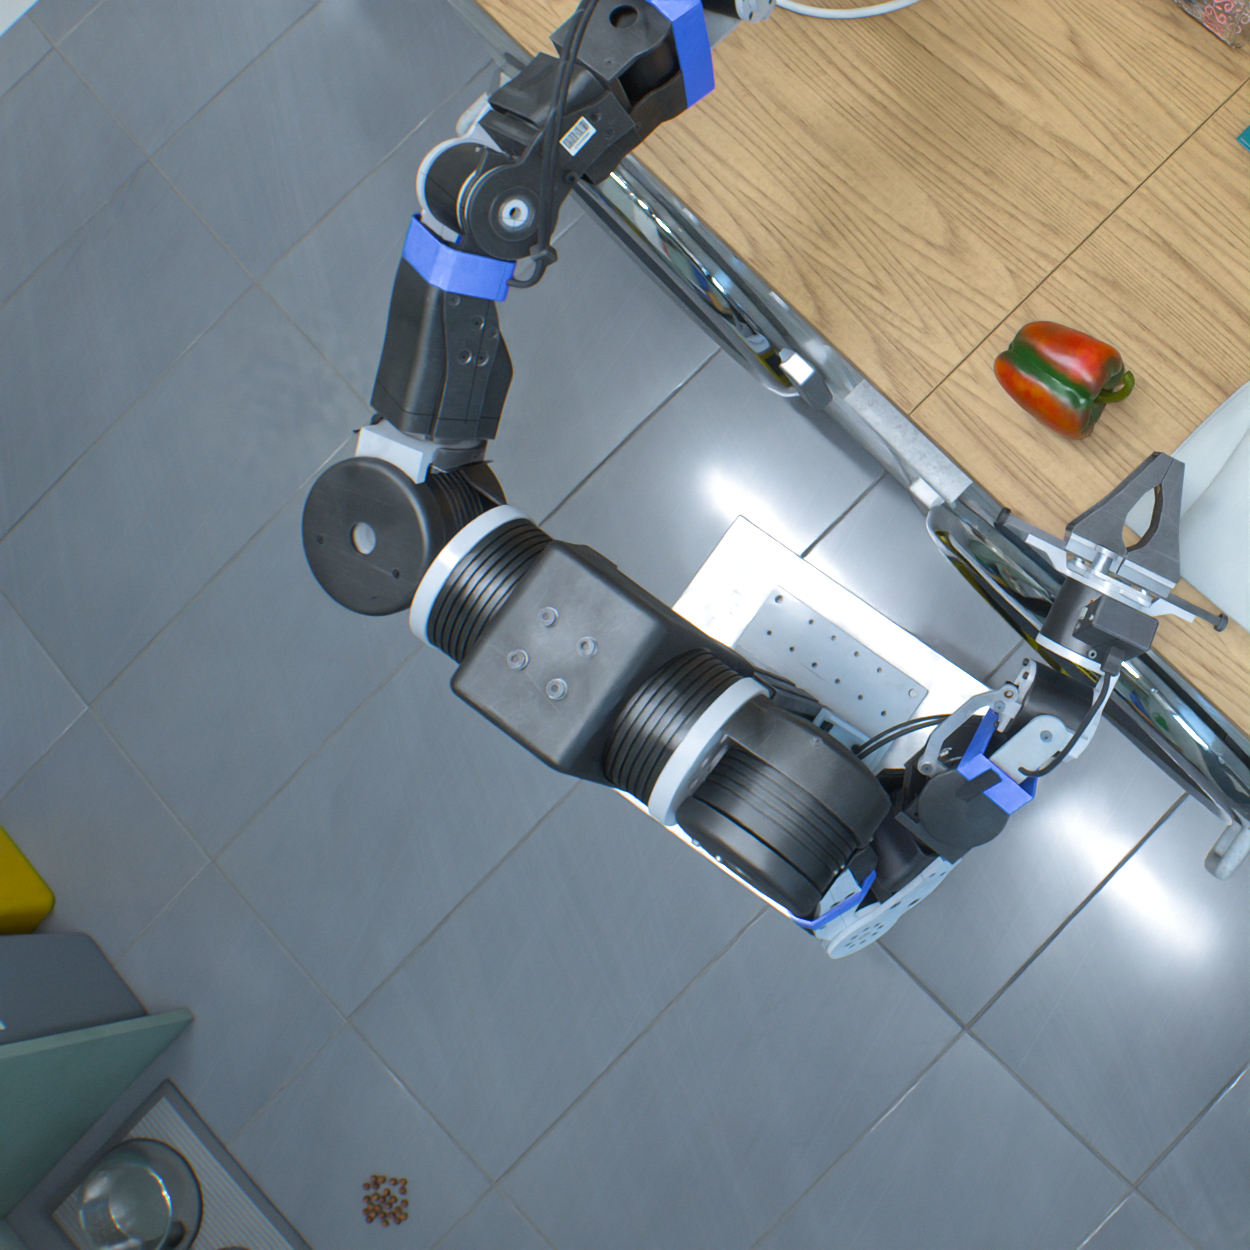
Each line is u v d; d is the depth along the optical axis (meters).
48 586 2.121
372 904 2.025
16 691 2.084
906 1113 1.974
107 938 2.005
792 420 2.191
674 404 2.195
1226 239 1.211
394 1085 1.969
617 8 0.945
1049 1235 1.939
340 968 2.004
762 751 0.897
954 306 1.196
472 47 2.325
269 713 2.085
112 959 1.999
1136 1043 1.999
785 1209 1.943
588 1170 1.950
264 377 2.198
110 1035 1.782
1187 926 2.035
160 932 2.009
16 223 2.254
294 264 2.241
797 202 1.215
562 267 2.241
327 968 2.004
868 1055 1.991
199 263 2.240
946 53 1.246
